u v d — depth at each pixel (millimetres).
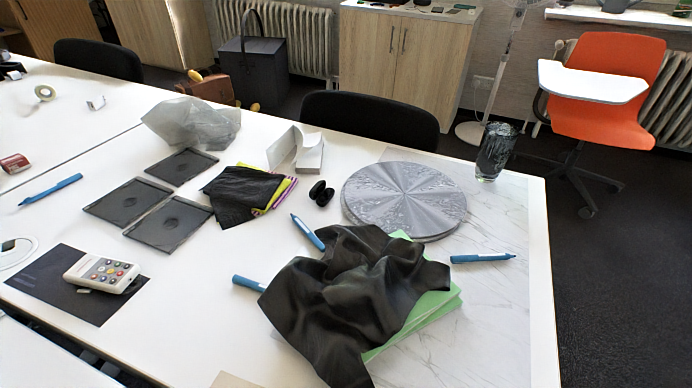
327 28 2779
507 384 510
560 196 2038
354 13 2331
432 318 579
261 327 570
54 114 1125
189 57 3330
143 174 890
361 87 2621
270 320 528
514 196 859
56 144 986
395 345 551
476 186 887
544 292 639
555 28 2269
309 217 780
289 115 2768
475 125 2616
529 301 623
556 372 527
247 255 688
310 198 801
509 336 569
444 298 577
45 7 2991
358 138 1066
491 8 2353
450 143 2489
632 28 2100
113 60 1425
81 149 969
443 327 577
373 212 773
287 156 975
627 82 1643
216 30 3313
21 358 532
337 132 1092
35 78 1350
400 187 852
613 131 1702
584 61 1878
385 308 499
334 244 647
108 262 626
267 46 2749
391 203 800
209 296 613
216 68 3550
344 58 2546
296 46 2987
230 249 700
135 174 889
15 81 1321
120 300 602
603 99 1480
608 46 1827
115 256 678
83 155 950
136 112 1155
